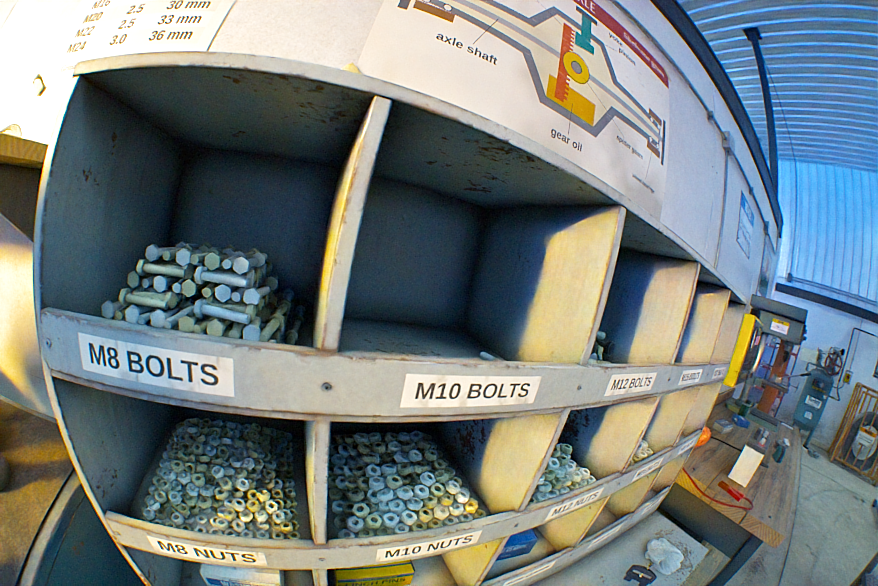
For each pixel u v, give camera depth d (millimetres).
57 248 94
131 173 170
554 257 325
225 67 109
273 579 274
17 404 158
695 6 1640
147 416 252
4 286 153
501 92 471
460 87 441
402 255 430
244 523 232
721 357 597
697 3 1572
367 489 315
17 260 169
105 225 151
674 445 511
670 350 378
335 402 185
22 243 172
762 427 1123
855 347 2002
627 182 652
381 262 421
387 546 240
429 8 370
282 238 359
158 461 251
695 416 636
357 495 304
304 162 344
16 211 102
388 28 362
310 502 239
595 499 389
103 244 153
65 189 88
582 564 488
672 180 742
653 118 646
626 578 427
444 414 221
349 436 405
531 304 352
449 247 455
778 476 619
